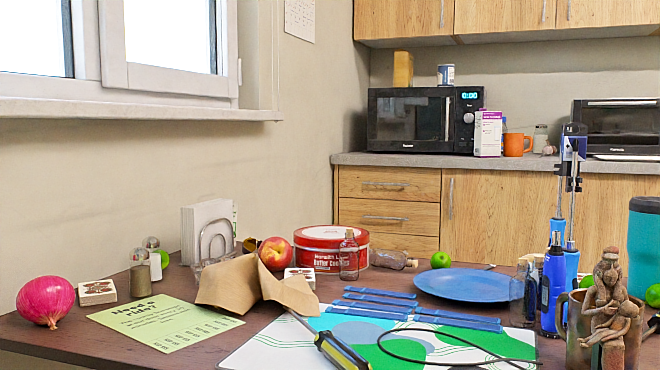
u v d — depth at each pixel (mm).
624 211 1922
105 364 680
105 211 1056
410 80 2520
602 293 531
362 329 774
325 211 2249
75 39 1083
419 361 664
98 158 1032
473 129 2183
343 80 2389
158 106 1083
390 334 756
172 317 824
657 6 2033
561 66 2463
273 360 672
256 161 1645
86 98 1089
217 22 1551
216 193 1438
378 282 1013
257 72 1636
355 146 2607
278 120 1616
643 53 2343
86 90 1088
